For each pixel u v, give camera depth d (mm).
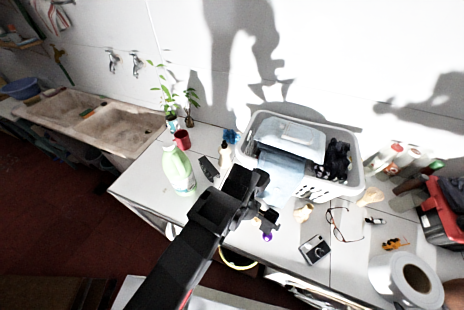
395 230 651
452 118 564
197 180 803
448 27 420
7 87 1525
